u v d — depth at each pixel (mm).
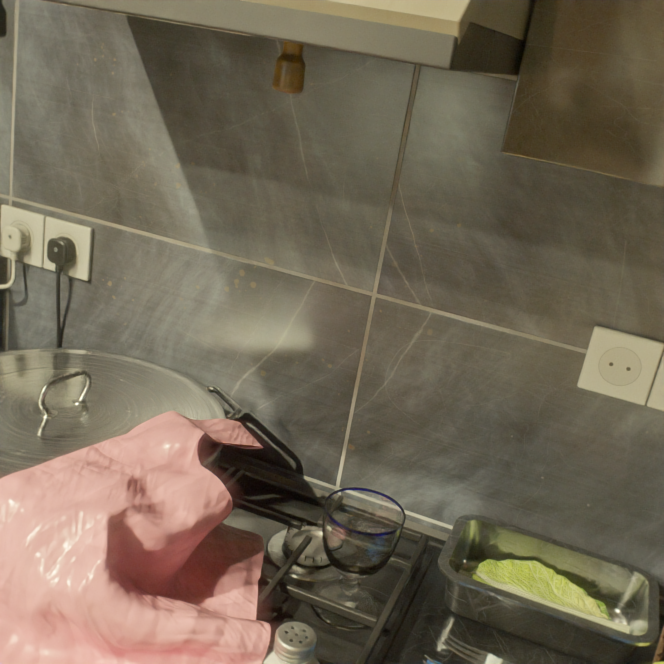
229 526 1014
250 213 1126
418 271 1064
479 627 988
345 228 1083
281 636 772
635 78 613
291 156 1082
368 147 1041
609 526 1070
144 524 821
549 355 1034
